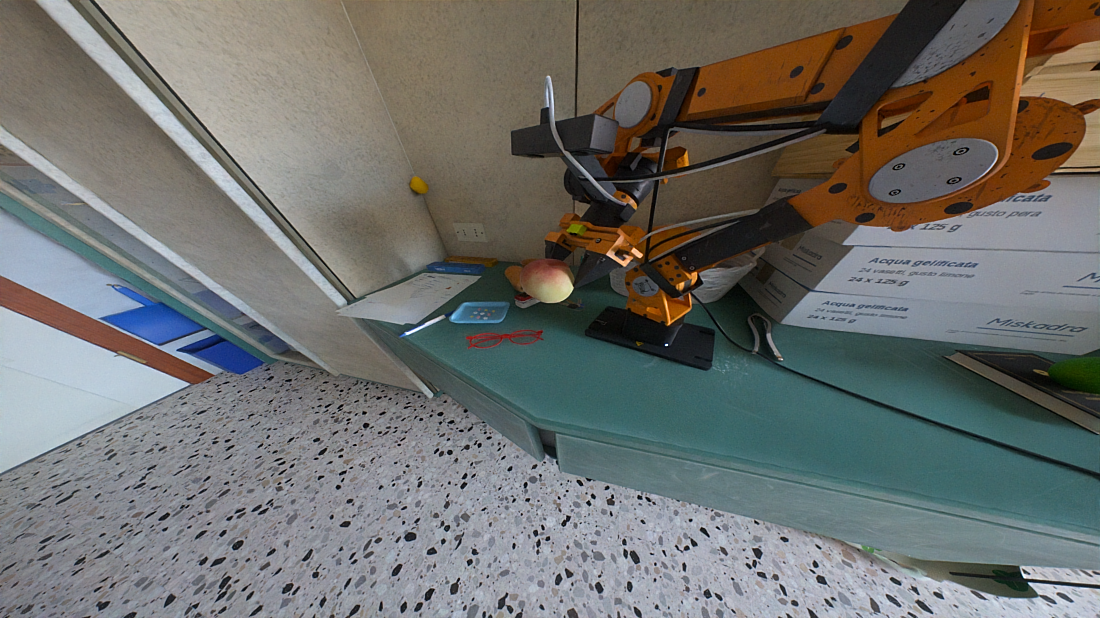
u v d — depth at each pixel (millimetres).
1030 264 295
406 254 726
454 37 470
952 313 359
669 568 553
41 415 816
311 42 446
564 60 455
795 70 156
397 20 472
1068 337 344
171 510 677
